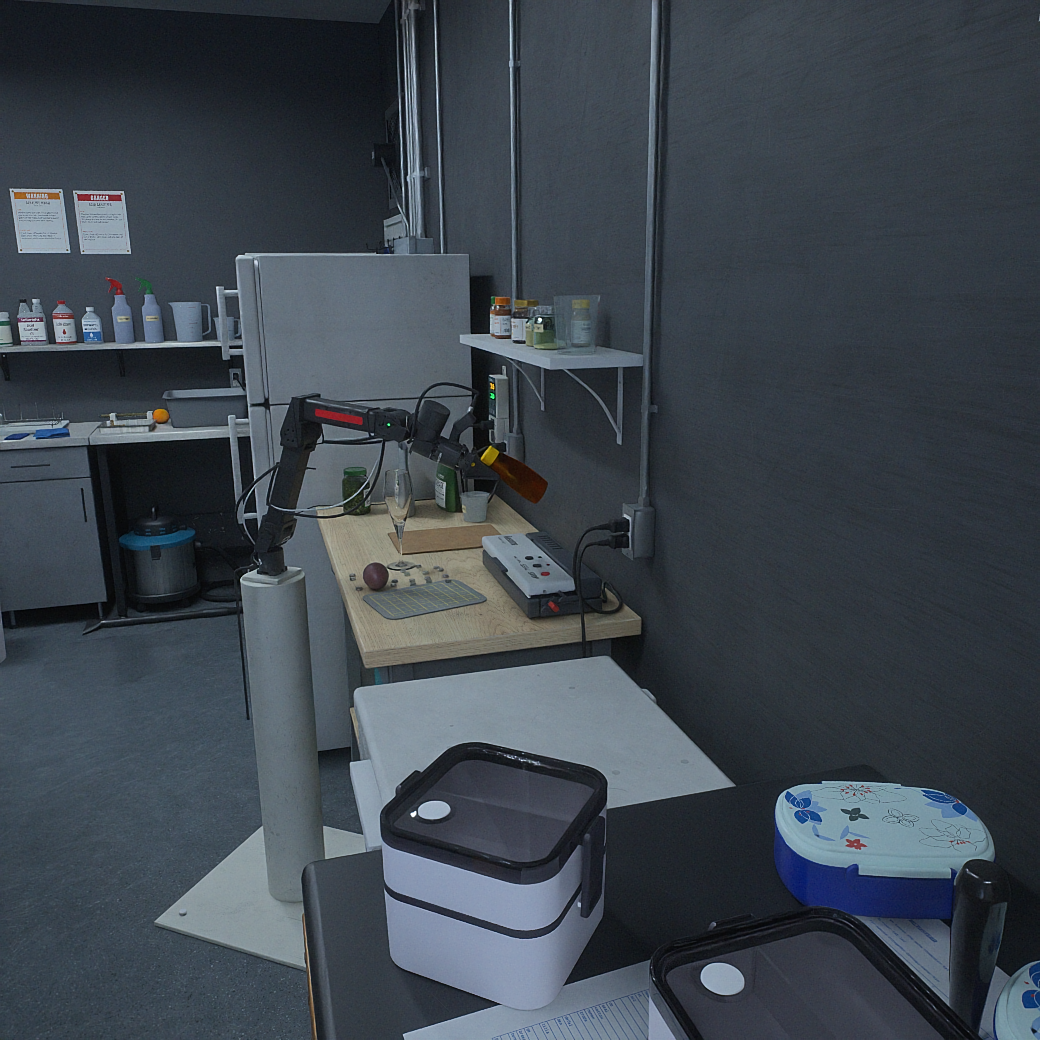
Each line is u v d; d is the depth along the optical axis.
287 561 2.935
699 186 1.565
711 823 0.971
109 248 4.448
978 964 0.657
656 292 1.760
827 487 1.284
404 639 1.824
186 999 2.106
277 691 2.256
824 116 1.223
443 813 0.761
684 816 0.984
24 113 4.220
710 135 1.515
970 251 0.999
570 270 2.206
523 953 0.710
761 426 1.437
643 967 0.769
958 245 1.015
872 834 0.830
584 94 2.029
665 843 0.938
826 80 1.213
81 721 3.432
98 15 4.208
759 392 1.435
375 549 2.424
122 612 4.448
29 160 4.270
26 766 3.119
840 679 1.292
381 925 0.823
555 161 2.245
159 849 2.659
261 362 2.771
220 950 2.258
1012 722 0.996
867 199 1.154
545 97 2.276
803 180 1.280
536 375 2.532
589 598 1.945
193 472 4.817
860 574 1.229
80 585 4.345
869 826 0.842
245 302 2.711
